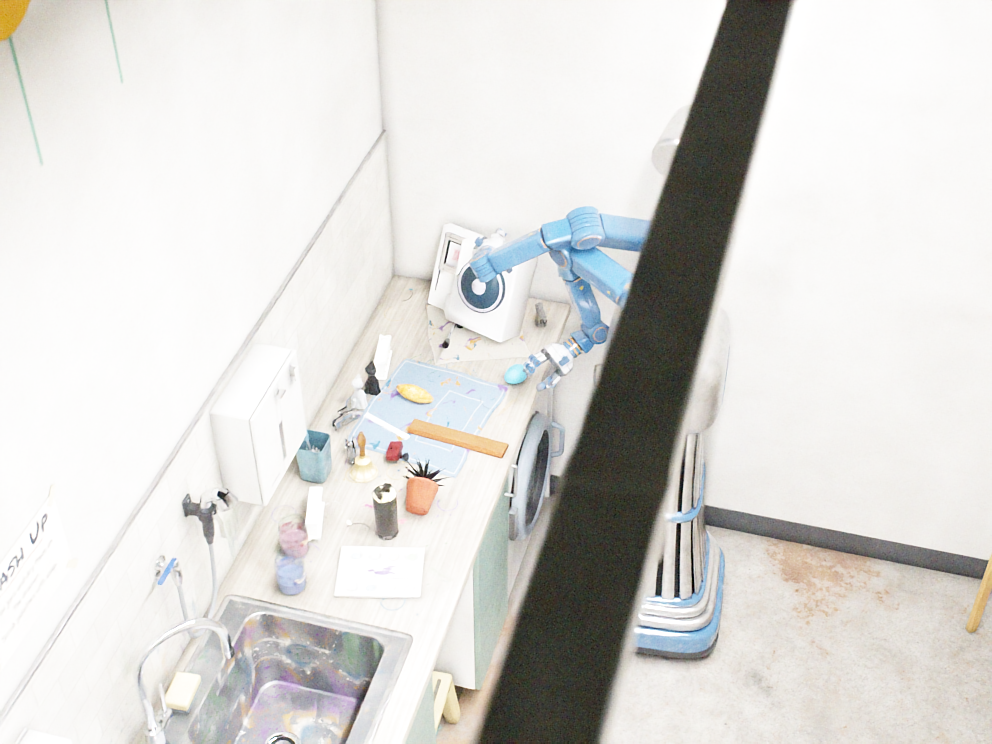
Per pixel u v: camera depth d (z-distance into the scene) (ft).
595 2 12.595
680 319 3.615
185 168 9.915
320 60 12.094
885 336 14.068
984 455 14.695
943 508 15.324
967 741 14.193
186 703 10.859
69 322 8.716
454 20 13.106
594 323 13.157
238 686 11.665
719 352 12.707
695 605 14.628
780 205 13.424
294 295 12.414
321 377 13.528
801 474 15.576
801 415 15.029
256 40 10.715
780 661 14.963
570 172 13.841
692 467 13.540
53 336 8.558
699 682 14.754
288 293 12.261
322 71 12.187
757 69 4.636
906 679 14.782
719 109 4.436
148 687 10.819
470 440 13.208
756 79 4.584
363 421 13.485
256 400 11.131
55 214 8.332
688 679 14.784
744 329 14.498
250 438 11.090
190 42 9.647
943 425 14.589
